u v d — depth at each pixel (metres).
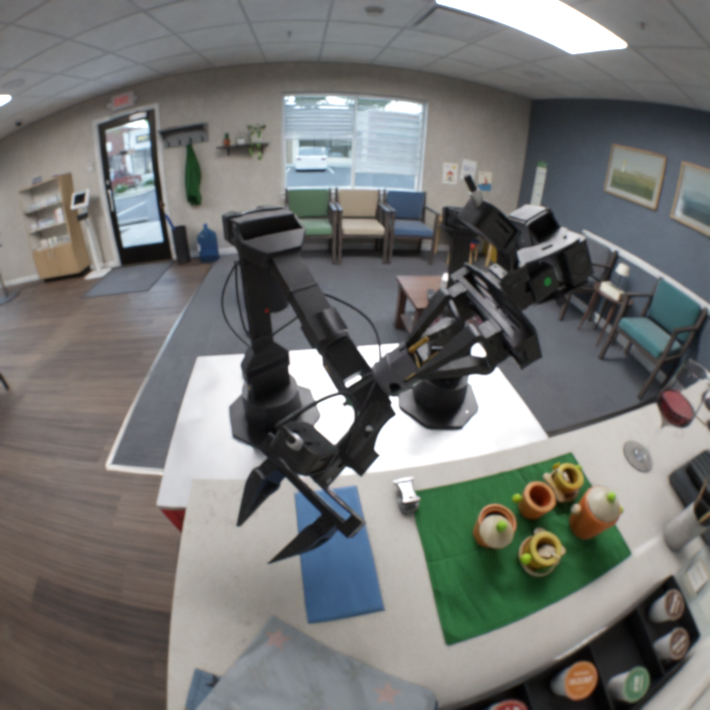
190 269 3.571
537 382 2.016
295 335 2.430
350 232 3.475
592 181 2.559
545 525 0.382
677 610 0.162
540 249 0.283
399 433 0.668
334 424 0.686
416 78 2.996
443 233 4.213
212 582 0.318
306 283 0.405
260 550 0.367
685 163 1.354
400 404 0.729
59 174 2.862
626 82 1.380
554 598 0.280
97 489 1.194
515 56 1.823
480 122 3.348
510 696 0.178
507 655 0.230
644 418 0.546
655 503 0.362
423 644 0.261
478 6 1.148
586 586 0.282
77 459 1.309
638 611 0.199
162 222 3.604
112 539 1.003
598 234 2.639
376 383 0.350
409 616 0.294
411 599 0.314
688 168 1.345
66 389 1.746
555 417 1.728
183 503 0.495
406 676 0.227
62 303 2.863
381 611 0.302
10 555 0.722
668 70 0.835
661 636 0.160
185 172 3.183
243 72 2.746
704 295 1.453
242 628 0.271
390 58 2.581
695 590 0.183
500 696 0.182
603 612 0.239
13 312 2.691
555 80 2.084
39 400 1.611
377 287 3.199
